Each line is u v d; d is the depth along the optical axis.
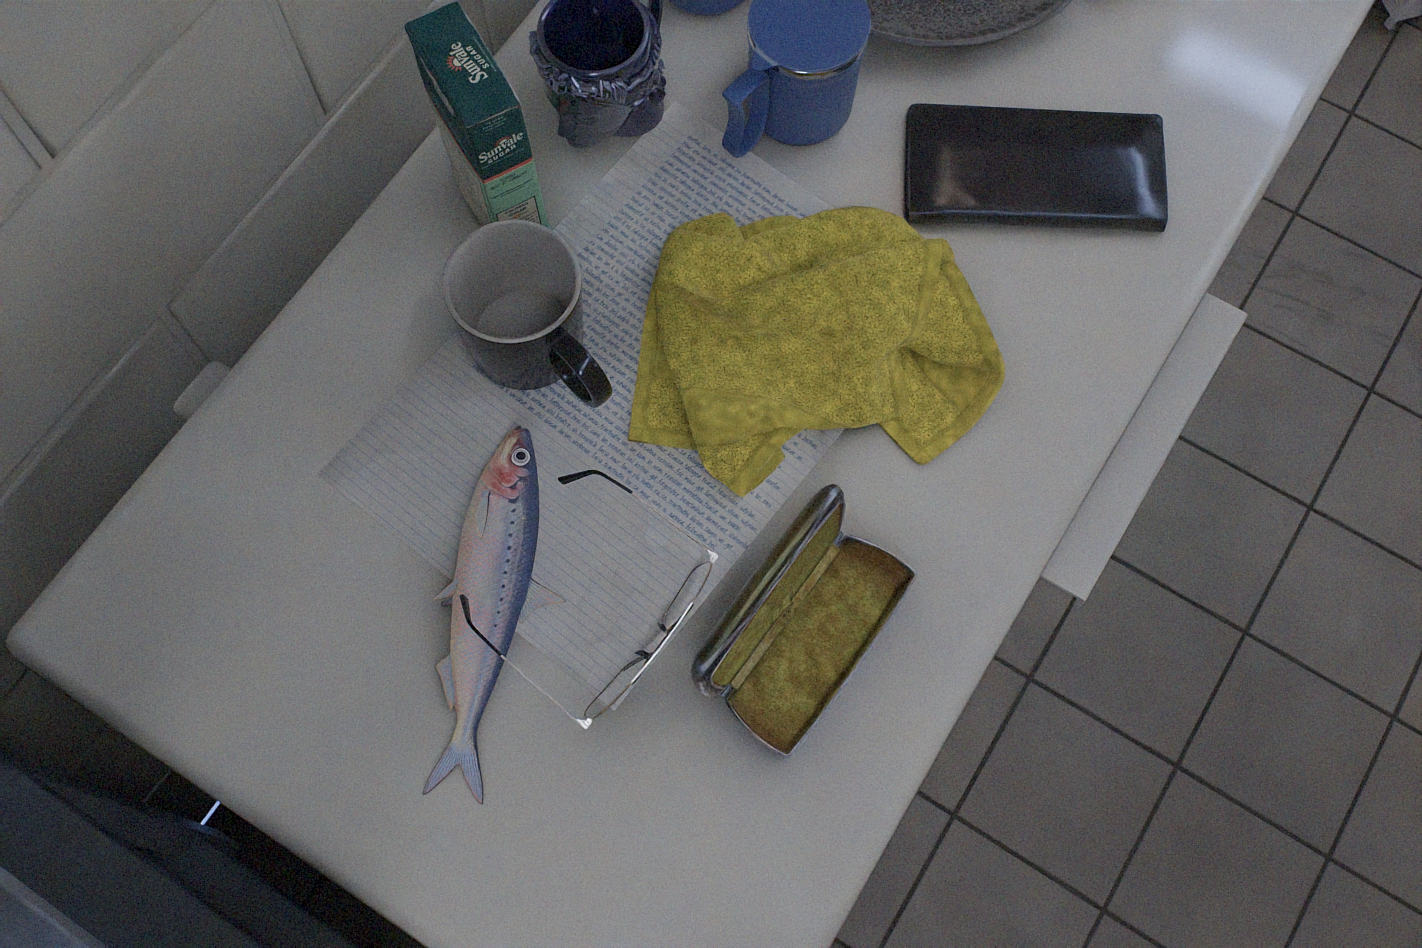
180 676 0.939
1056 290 1.045
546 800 0.911
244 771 0.917
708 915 0.886
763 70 0.995
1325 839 1.741
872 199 1.072
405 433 1.001
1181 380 1.040
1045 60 1.117
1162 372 1.042
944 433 0.998
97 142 0.939
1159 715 1.794
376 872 0.895
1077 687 1.806
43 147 0.902
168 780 1.583
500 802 0.910
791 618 0.929
